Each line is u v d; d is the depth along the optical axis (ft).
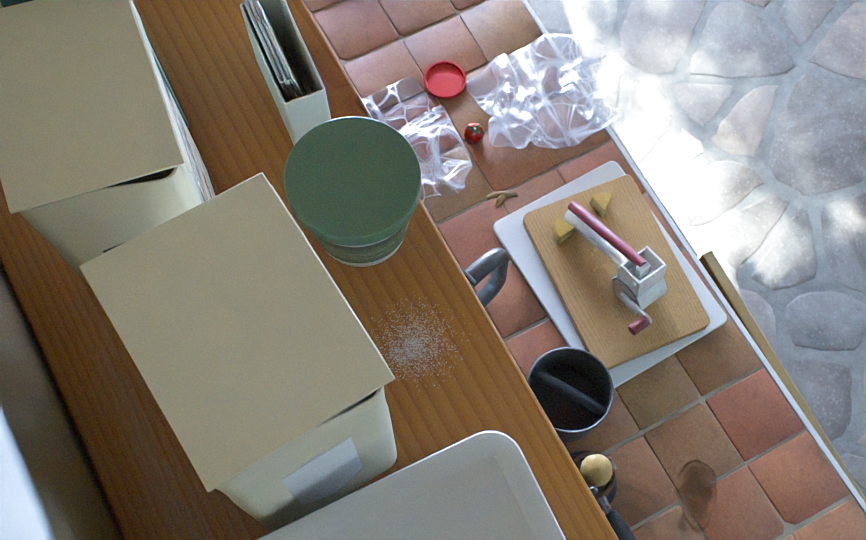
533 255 4.818
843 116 8.710
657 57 8.819
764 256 8.220
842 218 8.373
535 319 4.739
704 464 4.543
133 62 1.256
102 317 1.655
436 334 1.675
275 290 1.164
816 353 7.961
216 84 1.814
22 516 0.245
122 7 1.282
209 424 1.107
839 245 8.287
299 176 1.540
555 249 4.771
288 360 1.136
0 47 1.252
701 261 5.086
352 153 1.559
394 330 1.674
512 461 1.388
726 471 4.542
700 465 4.544
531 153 5.042
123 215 1.283
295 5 1.881
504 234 4.848
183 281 1.162
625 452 4.545
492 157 5.023
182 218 1.189
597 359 4.376
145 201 1.265
